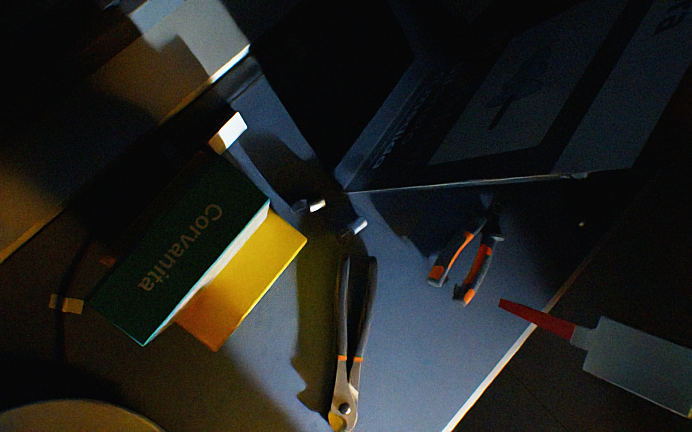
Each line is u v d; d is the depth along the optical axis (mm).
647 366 363
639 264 1377
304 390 572
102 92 540
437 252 623
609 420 1309
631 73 253
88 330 532
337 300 577
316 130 607
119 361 535
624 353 375
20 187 514
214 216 315
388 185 469
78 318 531
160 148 566
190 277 308
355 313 594
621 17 301
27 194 515
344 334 574
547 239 658
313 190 598
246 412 557
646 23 272
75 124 531
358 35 631
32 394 515
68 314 529
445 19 659
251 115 592
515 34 447
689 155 1435
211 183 317
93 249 541
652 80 234
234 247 374
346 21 630
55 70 486
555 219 663
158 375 542
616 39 288
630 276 1367
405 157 482
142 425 485
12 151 516
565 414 1285
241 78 594
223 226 315
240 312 470
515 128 323
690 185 1440
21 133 519
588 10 348
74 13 488
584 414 1296
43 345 521
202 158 478
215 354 556
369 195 609
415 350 605
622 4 311
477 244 636
